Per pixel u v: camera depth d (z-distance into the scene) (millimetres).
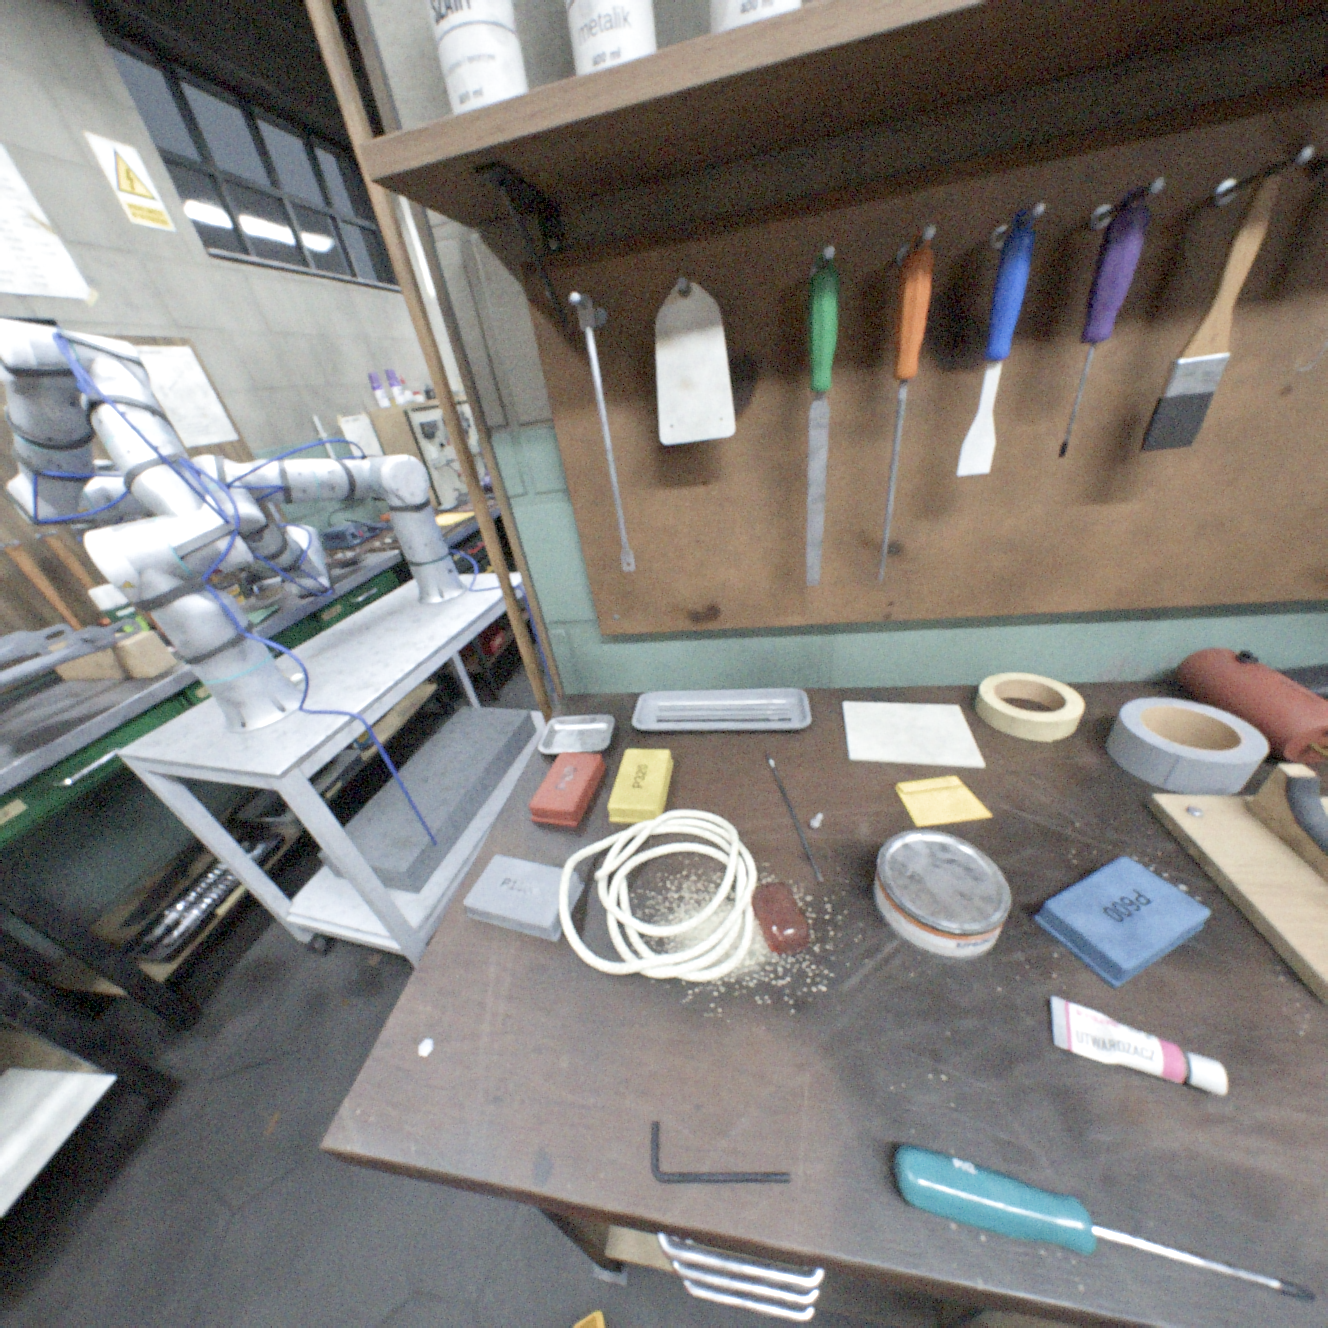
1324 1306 249
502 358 586
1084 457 530
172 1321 876
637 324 531
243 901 1453
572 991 431
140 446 867
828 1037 376
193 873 1528
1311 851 414
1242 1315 250
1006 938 417
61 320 1402
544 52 445
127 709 1157
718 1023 394
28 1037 1155
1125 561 580
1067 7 306
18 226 1322
